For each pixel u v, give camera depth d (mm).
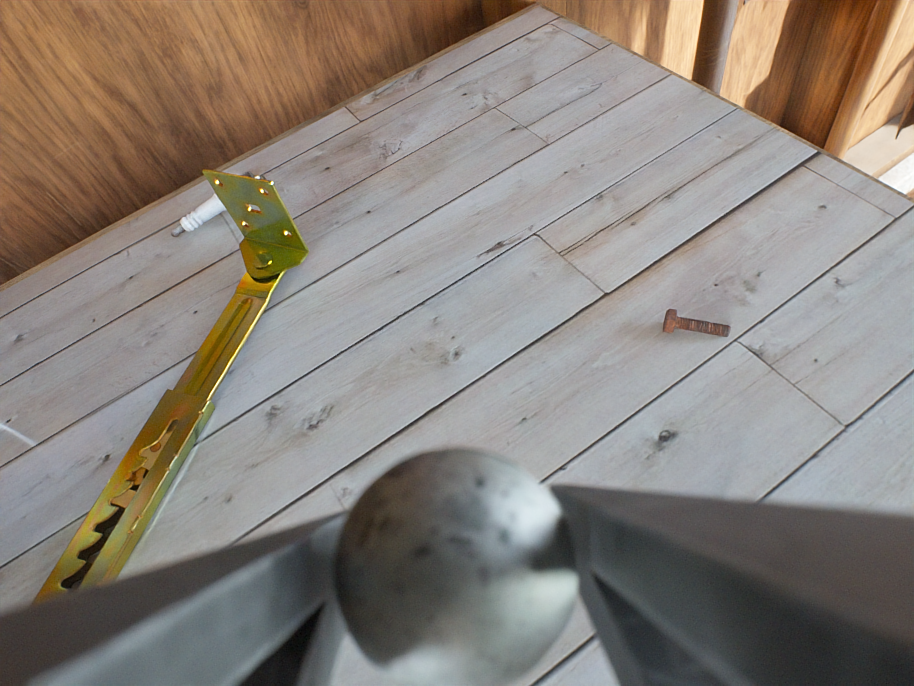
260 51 481
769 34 857
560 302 304
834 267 288
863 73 691
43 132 431
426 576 65
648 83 395
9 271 483
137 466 280
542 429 265
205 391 301
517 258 326
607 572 70
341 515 89
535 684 209
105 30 411
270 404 298
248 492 272
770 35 860
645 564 57
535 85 415
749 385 260
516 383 281
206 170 313
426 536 66
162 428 290
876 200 307
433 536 66
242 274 356
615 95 394
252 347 322
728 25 501
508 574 65
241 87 492
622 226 326
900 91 1265
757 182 328
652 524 56
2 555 275
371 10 510
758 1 793
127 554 261
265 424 292
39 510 286
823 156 331
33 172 445
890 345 259
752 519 51
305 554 73
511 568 66
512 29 463
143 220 404
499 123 397
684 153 351
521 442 264
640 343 282
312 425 287
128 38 423
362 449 275
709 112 368
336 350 311
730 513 55
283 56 494
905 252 285
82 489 288
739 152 344
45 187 457
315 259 352
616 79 404
